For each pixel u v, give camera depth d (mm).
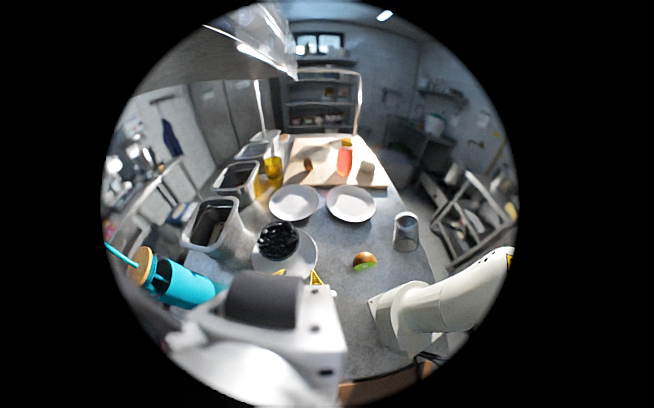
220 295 71
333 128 2301
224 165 2392
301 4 565
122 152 542
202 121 1675
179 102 1163
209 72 200
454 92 797
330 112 2333
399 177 1654
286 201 457
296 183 504
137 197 567
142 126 540
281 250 295
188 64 107
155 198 1090
